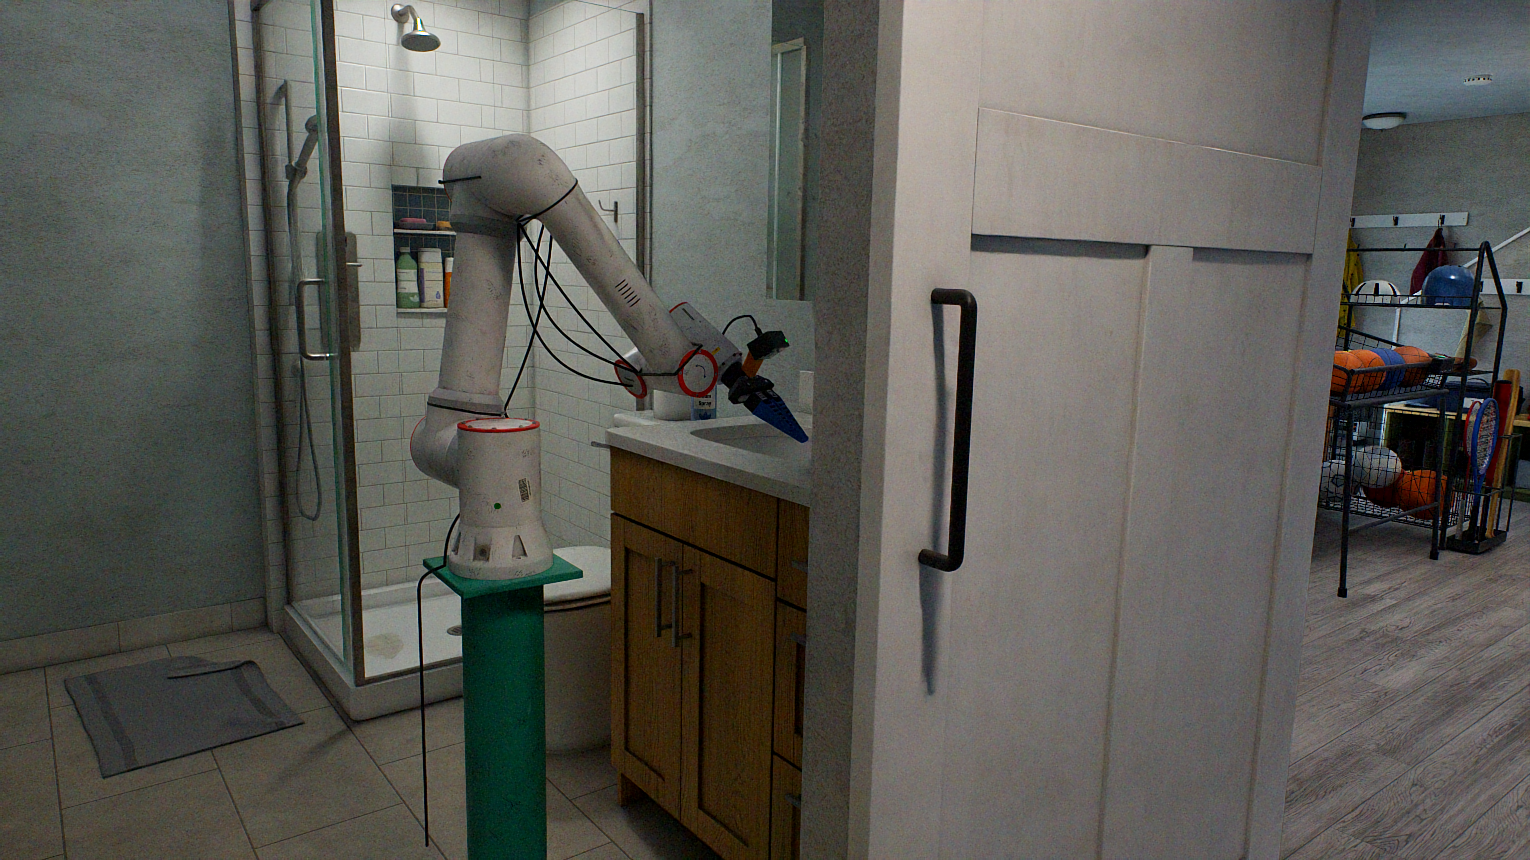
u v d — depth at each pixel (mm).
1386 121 6661
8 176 2718
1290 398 1554
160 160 2923
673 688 1951
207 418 3090
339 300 2431
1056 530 1220
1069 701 1290
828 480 1169
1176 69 1239
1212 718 1542
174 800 2210
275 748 2452
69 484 2897
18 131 2718
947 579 1091
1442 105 6351
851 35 1079
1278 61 1387
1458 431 4436
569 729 2450
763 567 1679
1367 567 4218
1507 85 5693
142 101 2877
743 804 1800
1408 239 7148
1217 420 1424
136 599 3042
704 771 1898
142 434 2991
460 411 1468
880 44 963
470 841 1484
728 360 1694
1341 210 1550
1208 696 1524
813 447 1196
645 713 2067
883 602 1032
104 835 2074
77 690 2748
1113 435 1267
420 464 1531
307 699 2728
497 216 1466
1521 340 5810
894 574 1037
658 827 2136
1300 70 1428
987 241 1067
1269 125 1397
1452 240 6936
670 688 1961
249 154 2973
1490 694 2938
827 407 1160
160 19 2877
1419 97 6091
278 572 3186
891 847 1095
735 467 1703
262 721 2560
